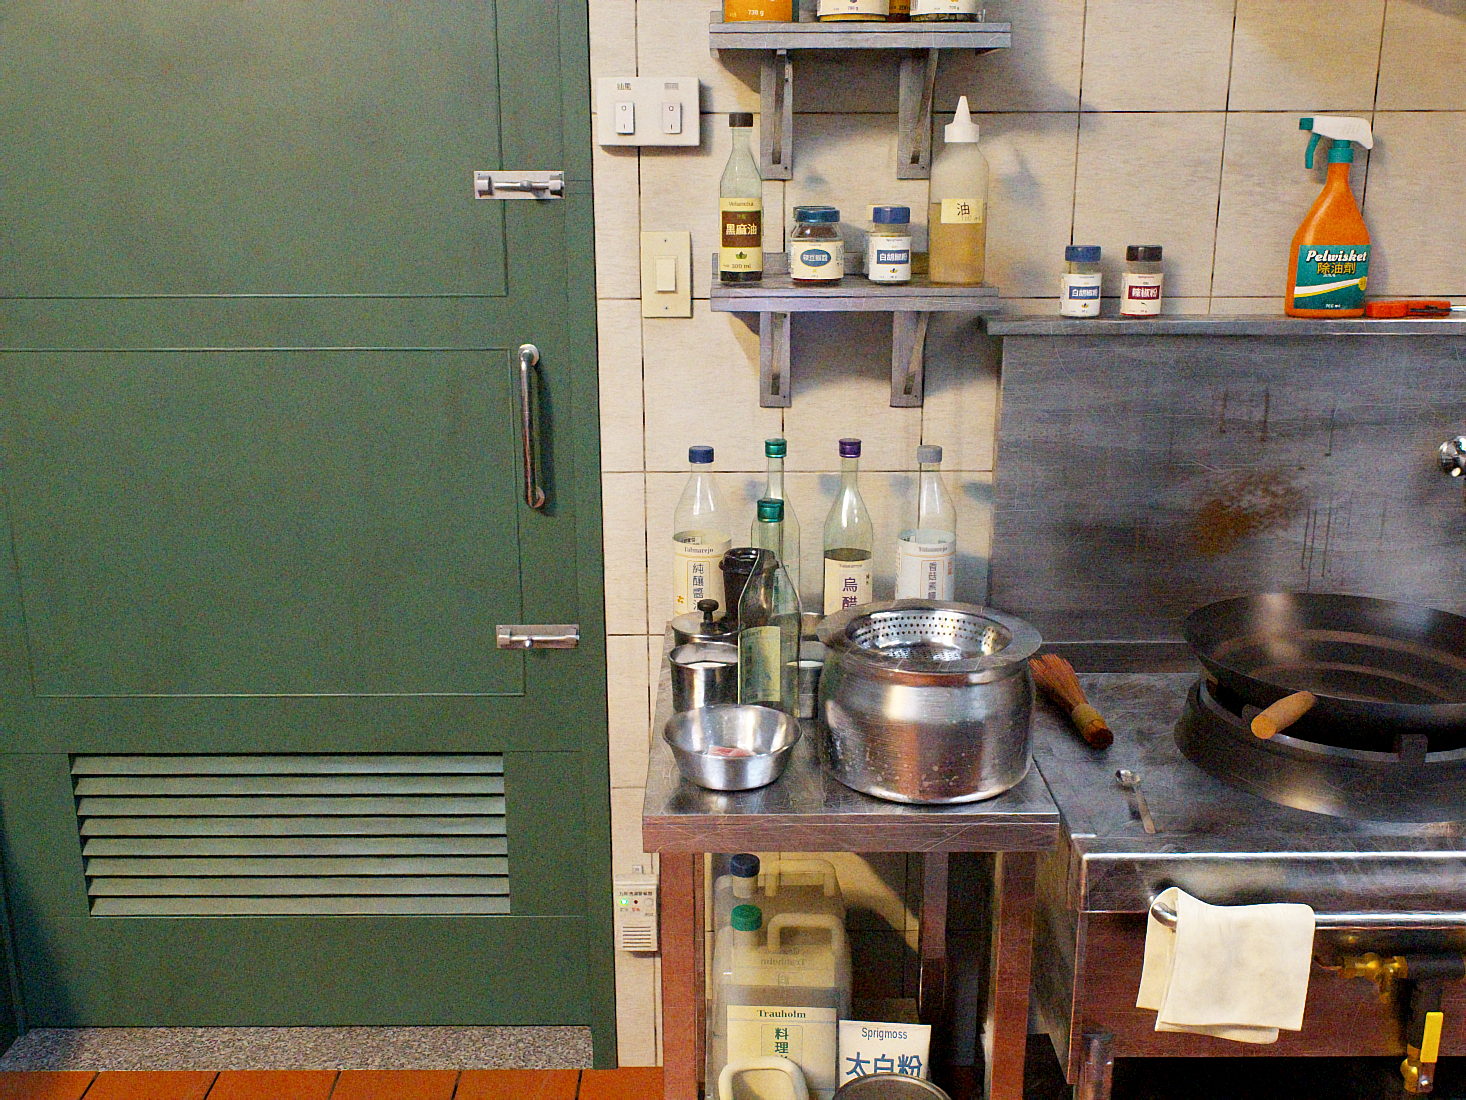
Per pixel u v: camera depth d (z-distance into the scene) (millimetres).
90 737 2389
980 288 1873
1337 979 1599
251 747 2394
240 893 2471
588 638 2221
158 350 2215
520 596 2323
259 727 2385
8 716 2379
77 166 2142
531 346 2211
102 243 2172
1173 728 1863
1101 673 2058
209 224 2165
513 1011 2530
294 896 2495
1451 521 2139
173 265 2181
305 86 2112
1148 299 2019
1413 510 2135
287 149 2136
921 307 1880
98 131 2129
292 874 2460
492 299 2196
